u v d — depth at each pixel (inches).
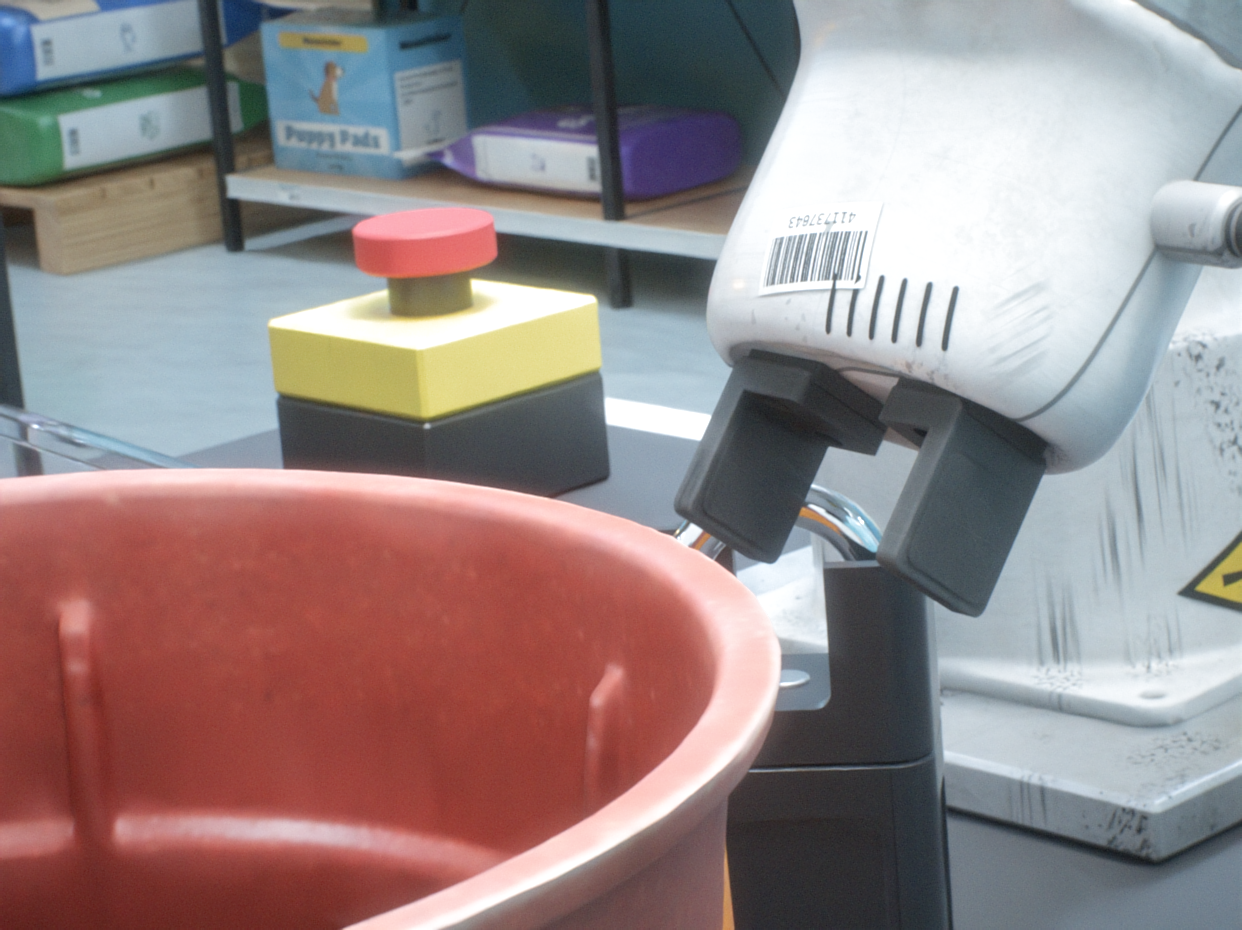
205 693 15.73
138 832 15.84
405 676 15.28
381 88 218.21
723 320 19.84
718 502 20.03
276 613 15.56
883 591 22.39
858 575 22.39
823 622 31.50
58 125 225.19
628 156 203.01
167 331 205.41
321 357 38.92
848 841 22.91
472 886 10.66
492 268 215.95
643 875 11.53
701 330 194.18
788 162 19.72
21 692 15.83
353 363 38.53
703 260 213.13
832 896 23.02
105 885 15.85
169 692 15.77
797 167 19.60
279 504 15.46
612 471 40.25
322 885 15.56
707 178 207.68
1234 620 29.78
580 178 205.10
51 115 225.10
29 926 15.88
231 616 15.63
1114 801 27.36
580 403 39.40
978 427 18.90
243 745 15.72
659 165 204.80
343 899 15.52
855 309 18.88
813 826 22.91
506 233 226.82
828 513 22.77
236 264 223.90
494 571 14.85
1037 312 18.54
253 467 41.77
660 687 13.82
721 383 181.55
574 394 39.32
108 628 15.76
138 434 180.90
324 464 39.35
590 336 39.37
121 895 15.85
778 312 19.28
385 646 15.32
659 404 178.18
